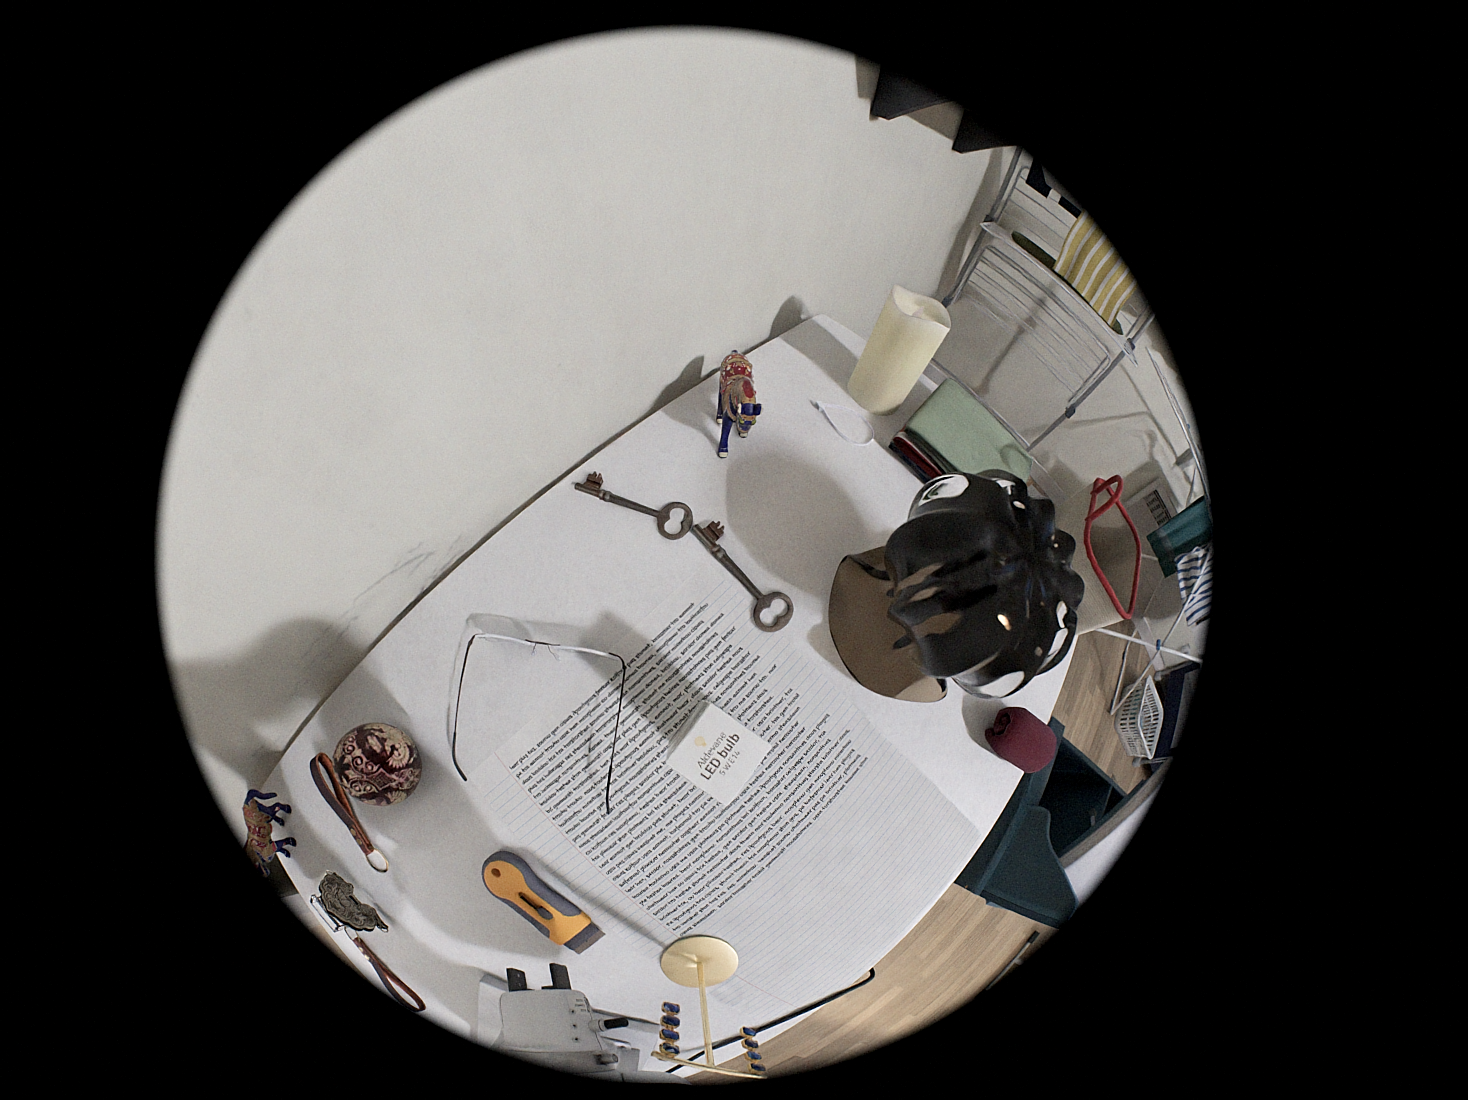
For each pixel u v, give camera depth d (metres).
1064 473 1.187
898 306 0.323
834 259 0.431
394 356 0.170
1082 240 0.303
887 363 0.349
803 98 0.162
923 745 0.281
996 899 0.375
